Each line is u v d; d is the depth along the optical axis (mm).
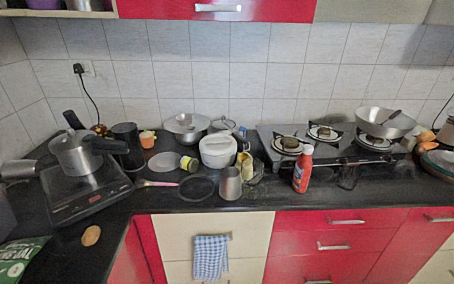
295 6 720
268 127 1163
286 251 991
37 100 1114
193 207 791
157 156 1056
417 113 1339
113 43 1043
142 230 859
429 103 1308
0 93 926
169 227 859
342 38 1089
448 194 882
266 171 981
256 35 1060
